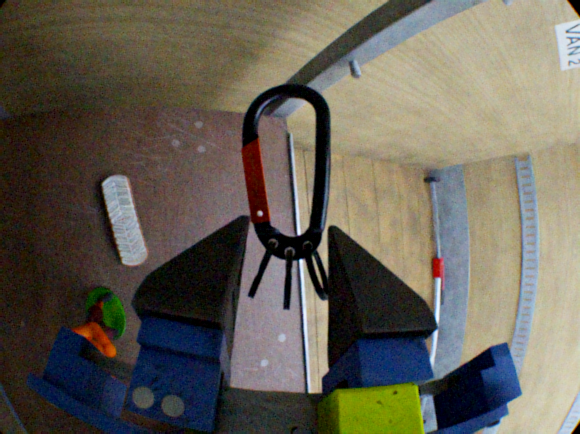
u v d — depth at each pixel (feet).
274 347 1.266
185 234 1.087
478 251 4.538
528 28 0.698
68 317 0.766
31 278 0.685
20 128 0.655
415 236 5.033
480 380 0.170
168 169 1.061
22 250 0.670
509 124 2.299
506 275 3.900
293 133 2.964
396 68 1.558
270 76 1.687
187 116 1.112
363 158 4.320
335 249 0.322
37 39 0.613
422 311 0.221
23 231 0.679
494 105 1.892
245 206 1.243
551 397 2.164
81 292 0.818
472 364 0.214
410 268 4.884
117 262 0.920
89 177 0.870
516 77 1.283
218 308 0.200
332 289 0.310
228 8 0.952
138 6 0.769
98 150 0.891
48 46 0.717
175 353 0.181
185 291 0.211
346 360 0.219
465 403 0.176
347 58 0.837
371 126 2.802
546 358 2.654
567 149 2.493
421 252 5.143
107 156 0.914
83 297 0.820
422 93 1.909
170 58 1.278
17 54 0.602
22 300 0.641
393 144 3.523
